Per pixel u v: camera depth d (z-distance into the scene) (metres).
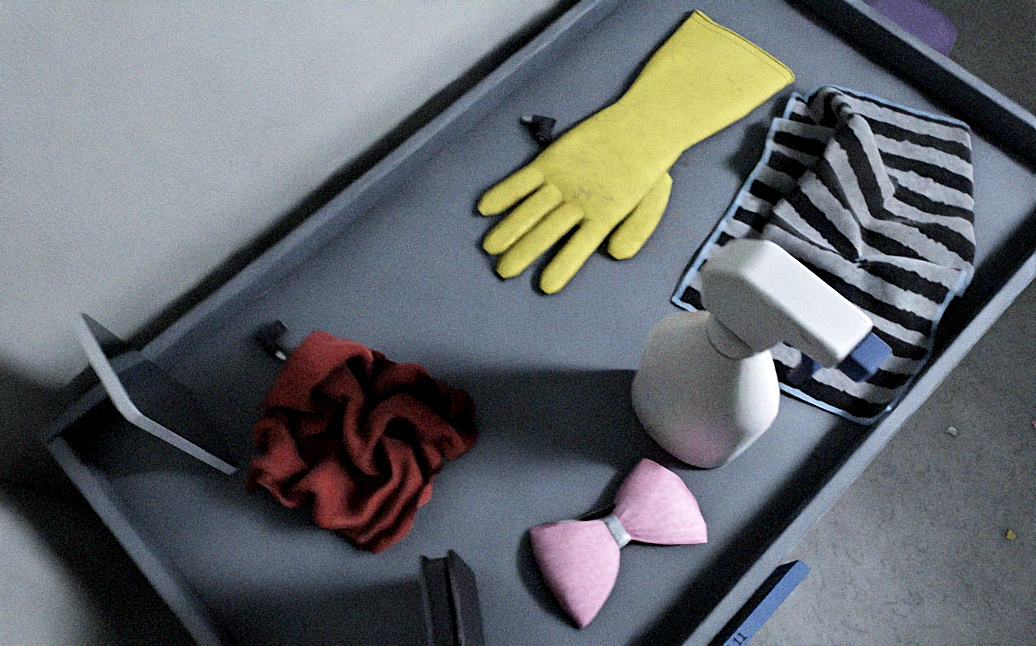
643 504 0.547
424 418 0.558
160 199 0.549
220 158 0.563
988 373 1.525
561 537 0.544
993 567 1.398
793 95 0.681
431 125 0.653
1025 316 1.565
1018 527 1.421
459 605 0.394
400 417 0.574
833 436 0.581
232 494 0.578
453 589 0.393
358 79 0.611
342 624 0.544
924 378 0.564
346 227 0.652
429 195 0.664
